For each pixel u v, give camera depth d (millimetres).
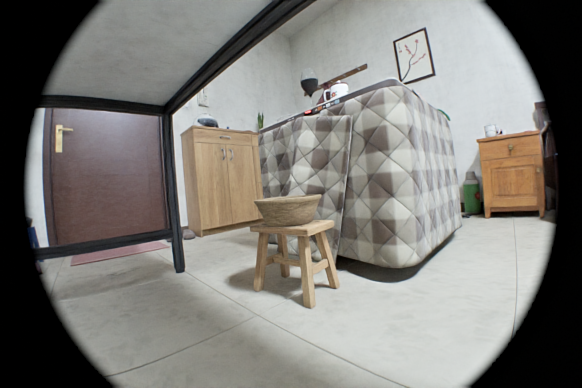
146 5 471
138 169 2043
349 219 916
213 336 567
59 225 1581
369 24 2511
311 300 677
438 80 2066
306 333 554
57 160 1596
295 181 1028
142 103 1016
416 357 419
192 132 2031
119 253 1557
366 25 2539
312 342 516
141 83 839
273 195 1263
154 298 809
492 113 1772
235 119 2720
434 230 912
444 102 2049
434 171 970
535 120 1525
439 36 2005
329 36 2923
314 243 1016
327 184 971
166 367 445
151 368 438
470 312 531
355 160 873
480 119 1846
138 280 1008
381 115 777
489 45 1706
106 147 1866
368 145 817
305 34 3215
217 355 489
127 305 750
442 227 997
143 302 776
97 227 1784
